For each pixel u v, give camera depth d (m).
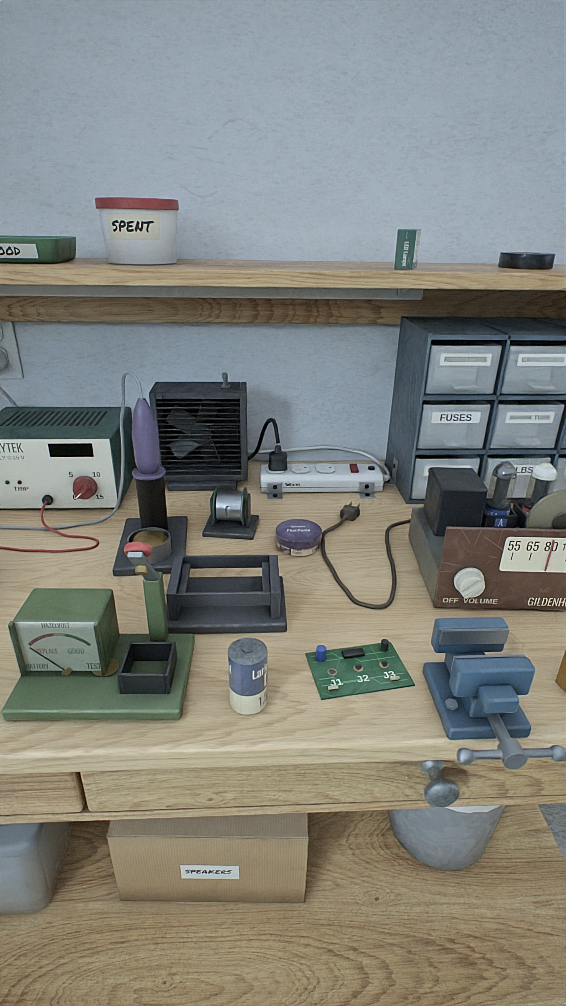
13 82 0.744
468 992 0.793
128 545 0.439
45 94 0.751
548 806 1.264
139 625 0.582
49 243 0.684
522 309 0.878
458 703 0.475
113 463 0.778
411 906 0.892
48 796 0.522
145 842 0.820
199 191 0.812
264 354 0.925
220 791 0.531
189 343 0.911
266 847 0.825
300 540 0.696
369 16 0.730
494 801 0.562
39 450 0.762
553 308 0.880
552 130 0.799
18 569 0.672
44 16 0.714
